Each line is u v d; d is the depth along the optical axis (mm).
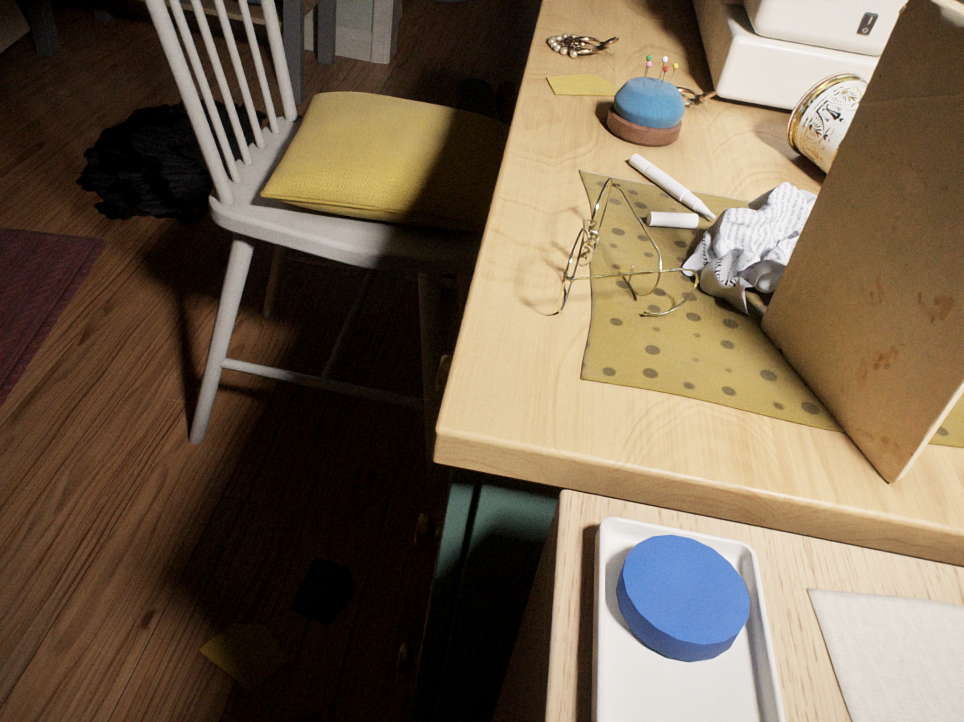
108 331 1573
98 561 1190
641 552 369
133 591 1161
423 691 615
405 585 1228
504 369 470
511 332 498
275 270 1574
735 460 438
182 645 1110
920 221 409
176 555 1215
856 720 342
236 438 1408
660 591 355
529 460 430
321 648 1133
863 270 447
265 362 1567
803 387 495
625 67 892
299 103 2462
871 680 357
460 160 1141
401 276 1553
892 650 371
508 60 3014
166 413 1430
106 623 1119
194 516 1272
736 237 592
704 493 428
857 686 354
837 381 472
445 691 603
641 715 328
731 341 522
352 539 1279
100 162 2023
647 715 328
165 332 1594
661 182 671
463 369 465
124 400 1441
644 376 482
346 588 1208
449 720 628
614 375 478
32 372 1463
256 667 1098
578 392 464
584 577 379
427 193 1098
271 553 1240
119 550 1209
